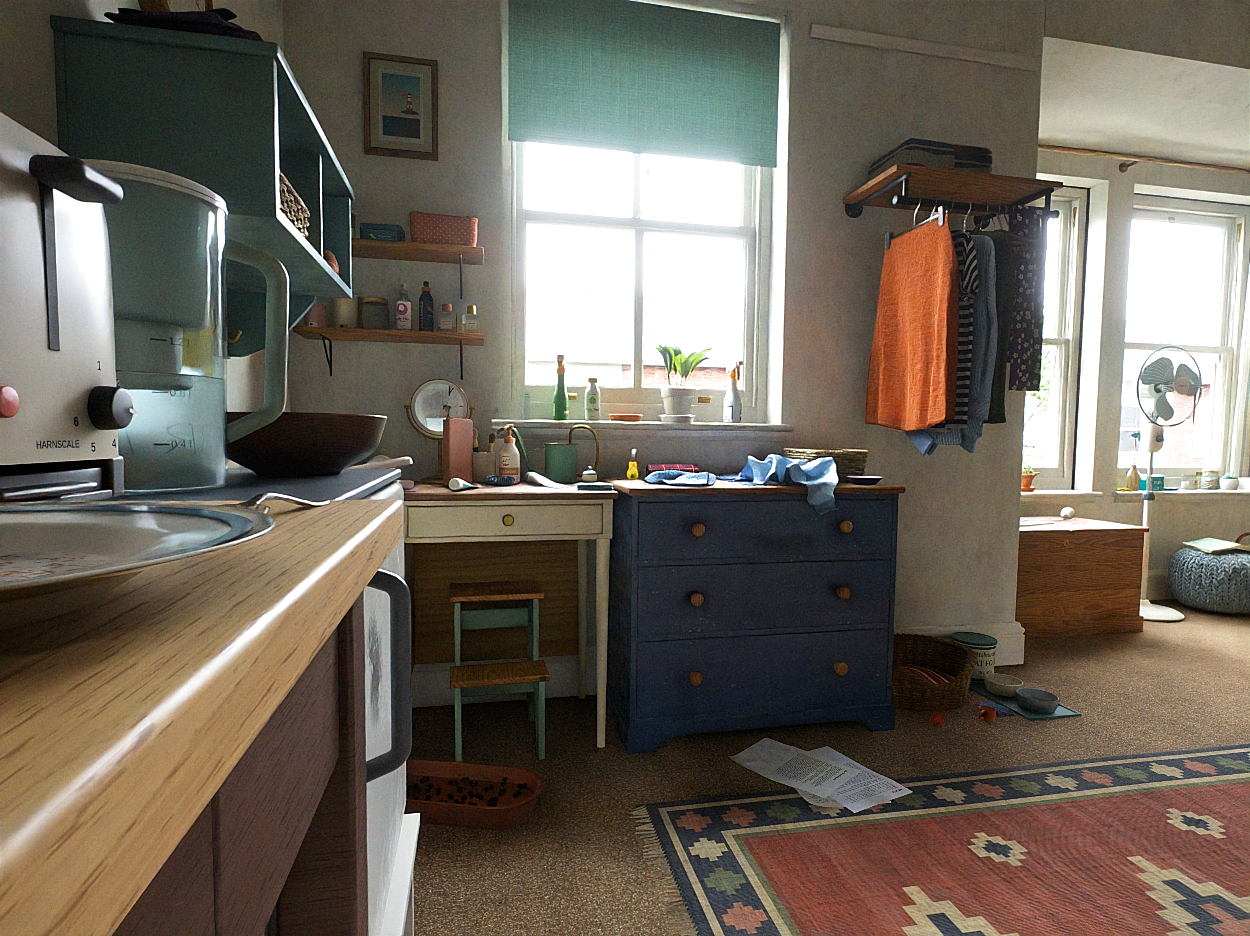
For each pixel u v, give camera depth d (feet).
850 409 8.260
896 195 7.069
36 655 0.453
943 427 7.024
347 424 2.469
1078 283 12.426
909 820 5.232
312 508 1.332
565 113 7.441
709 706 6.484
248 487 2.001
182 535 0.676
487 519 5.938
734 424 7.826
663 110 7.669
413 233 6.671
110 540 0.729
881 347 7.609
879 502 6.732
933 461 8.552
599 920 4.142
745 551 6.461
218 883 0.710
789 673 6.642
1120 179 11.971
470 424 6.599
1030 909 4.255
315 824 1.325
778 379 8.135
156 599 0.605
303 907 1.330
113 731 0.340
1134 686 8.187
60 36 3.057
